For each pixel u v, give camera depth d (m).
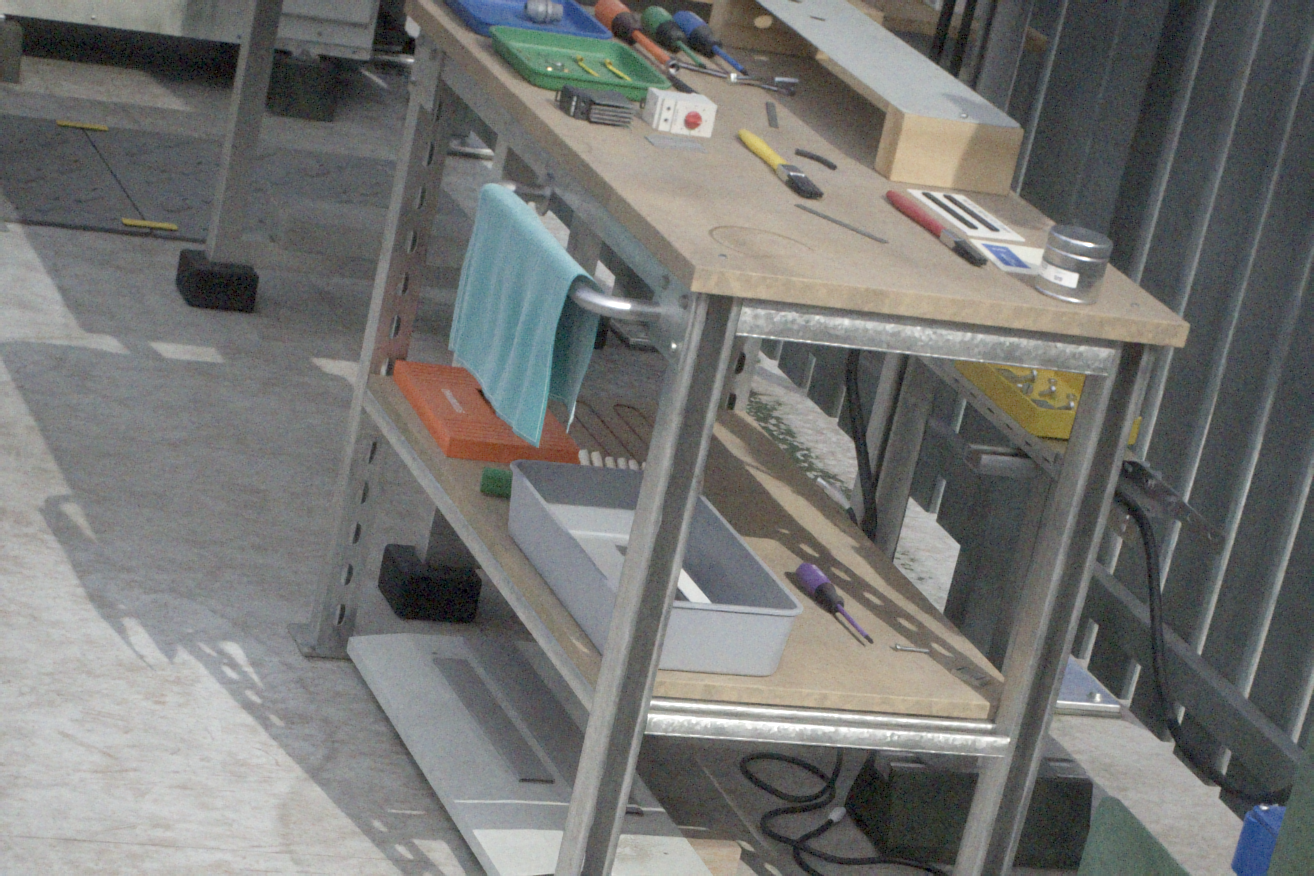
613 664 3.565
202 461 4.952
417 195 6.358
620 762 3.641
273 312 5.613
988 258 3.626
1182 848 4.451
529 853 3.939
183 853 3.865
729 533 3.830
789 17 4.114
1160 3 4.453
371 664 4.335
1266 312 4.287
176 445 4.987
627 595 3.541
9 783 3.929
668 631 3.622
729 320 3.432
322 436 5.145
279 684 4.323
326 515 4.865
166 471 4.888
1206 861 4.430
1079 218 4.547
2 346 5.207
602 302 3.467
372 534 4.837
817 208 3.663
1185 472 4.450
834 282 3.426
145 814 3.930
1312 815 2.456
